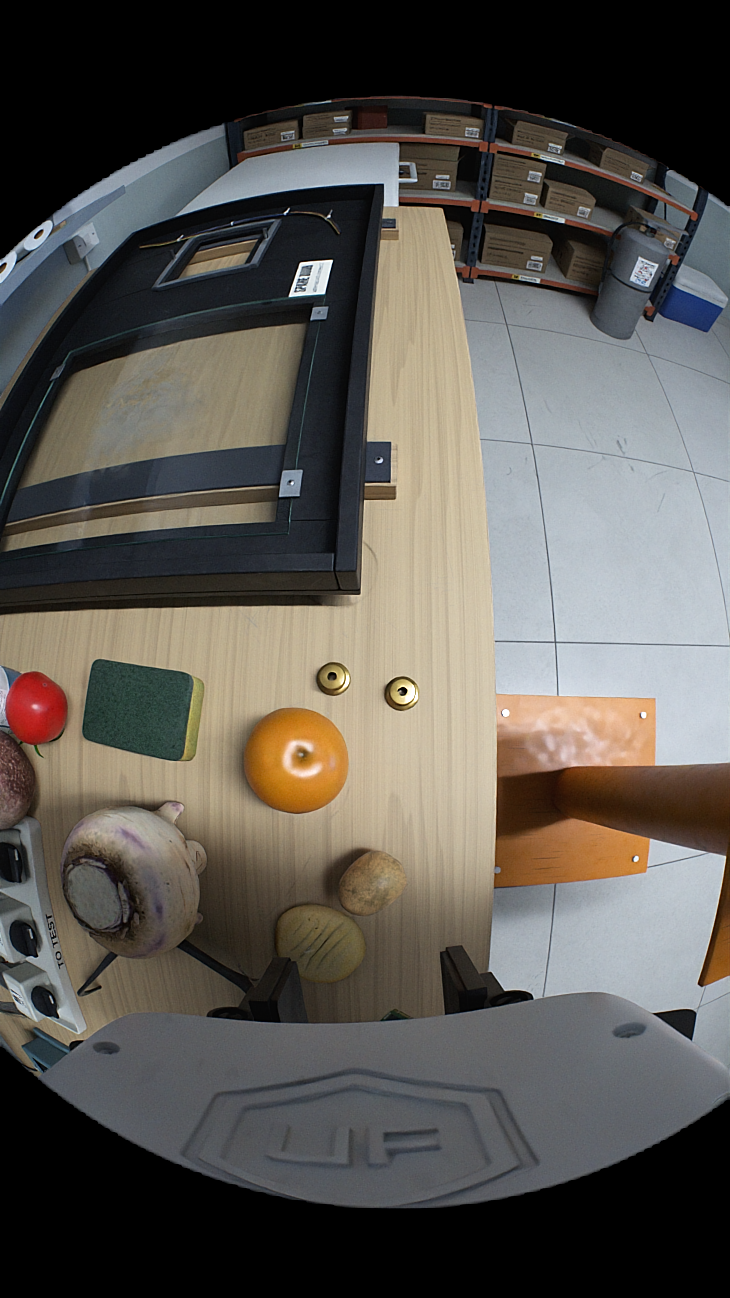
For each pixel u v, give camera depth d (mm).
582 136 658
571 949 1113
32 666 358
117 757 344
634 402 1505
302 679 361
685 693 1272
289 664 363
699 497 1421
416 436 408
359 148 749
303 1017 119
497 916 1140
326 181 639
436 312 450
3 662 358
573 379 1516
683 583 1347
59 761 341
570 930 1127
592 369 1535
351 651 366
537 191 1046
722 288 1515
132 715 321
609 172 771
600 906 1141
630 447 1453
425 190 1147
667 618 1320
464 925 323
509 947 1119
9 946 242
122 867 196
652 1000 1054
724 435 1502
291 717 299
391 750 351
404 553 383
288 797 285
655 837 691
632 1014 52
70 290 513
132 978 300
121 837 205
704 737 1244
